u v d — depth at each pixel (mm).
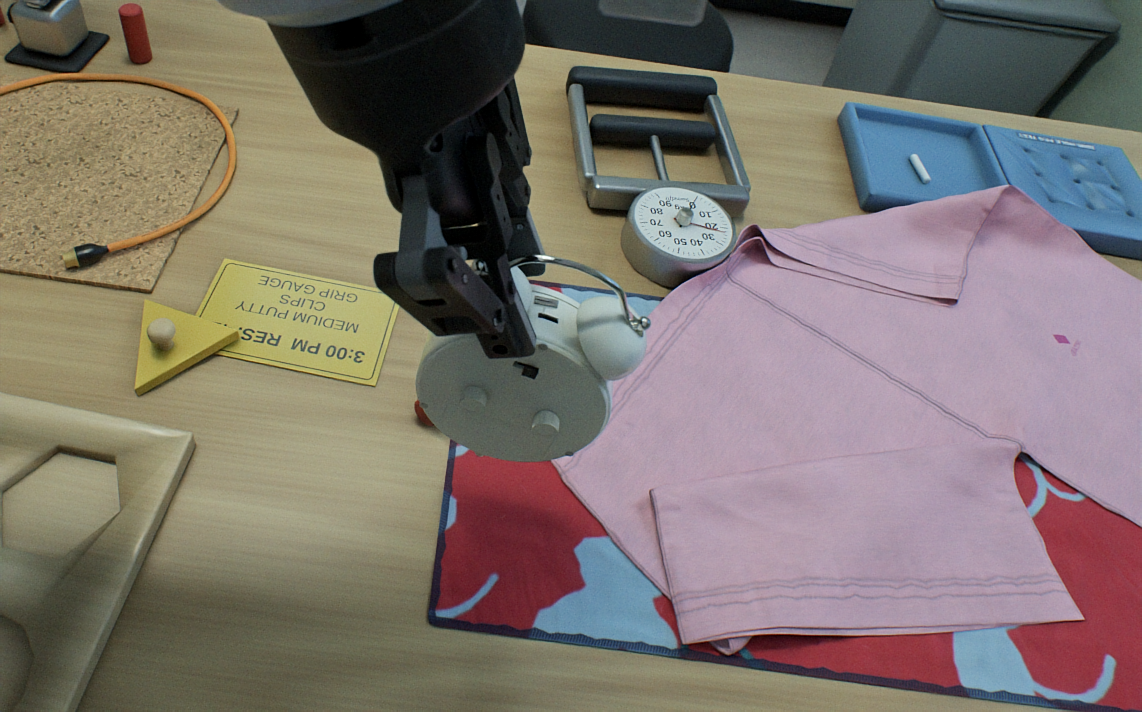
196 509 448
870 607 444
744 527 465
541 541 455
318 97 249
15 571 404
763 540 460
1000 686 426
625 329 344
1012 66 1432
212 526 442
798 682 418
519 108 347
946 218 645
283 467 470
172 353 502
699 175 684
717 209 613
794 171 701
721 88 775
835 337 575
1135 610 462
